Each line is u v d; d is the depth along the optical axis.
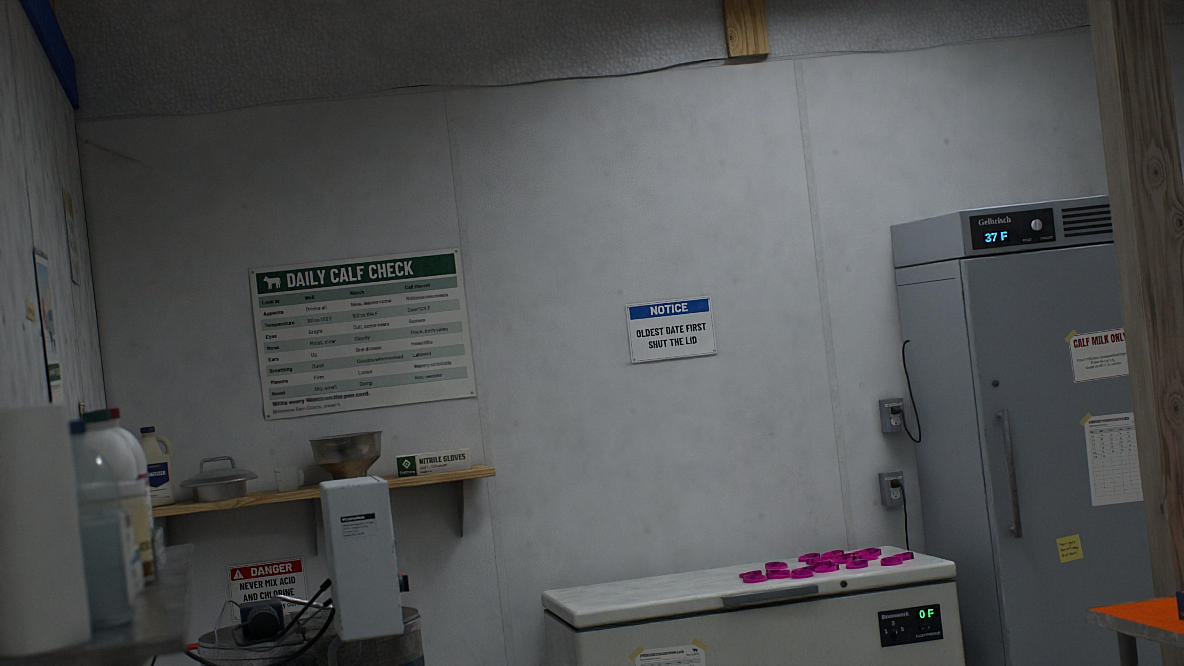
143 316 7.008
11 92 4.442
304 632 5.502
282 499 6.774
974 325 6.712
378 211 7.151
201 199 7.050
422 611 7.144
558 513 7.233
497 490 7.198
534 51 7.244
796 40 7.412
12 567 2.438
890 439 7.444
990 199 7.530
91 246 6.984
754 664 6.588
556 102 7.266
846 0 7.438
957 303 6.818
